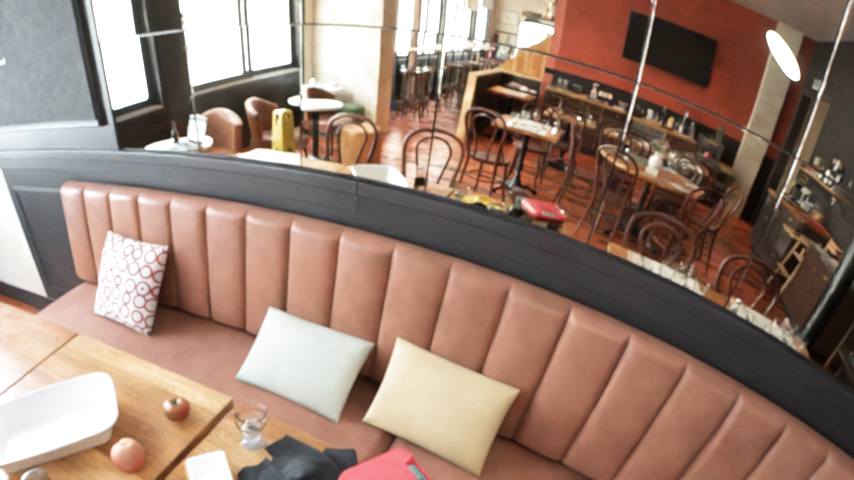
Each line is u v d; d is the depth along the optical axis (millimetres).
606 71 678
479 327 1262
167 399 1257
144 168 1654
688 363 959
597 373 1120
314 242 1395
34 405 1218
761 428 871
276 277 1568
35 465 1136
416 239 1305
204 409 1225
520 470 1391
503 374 1304
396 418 1452
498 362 1293
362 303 1442
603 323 1054
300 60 1063
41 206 2203
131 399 1266
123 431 1195
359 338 1529
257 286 1636
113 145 1654
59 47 1357
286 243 1465
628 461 1213
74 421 1218
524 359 1234
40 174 2016
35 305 3030
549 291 1134
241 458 1120
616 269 978
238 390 1658
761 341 809
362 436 1505
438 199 1164
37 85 1557
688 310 911
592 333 1065
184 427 1191
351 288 1430
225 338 1847
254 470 1081
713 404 940
